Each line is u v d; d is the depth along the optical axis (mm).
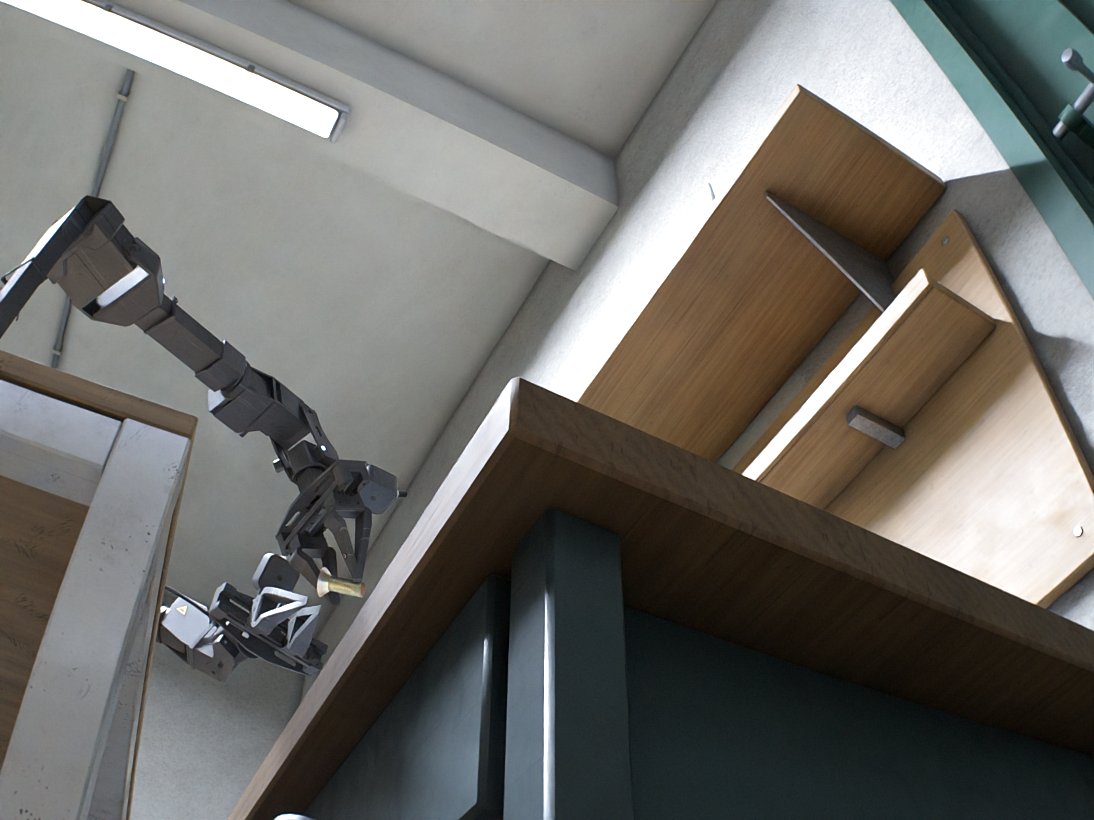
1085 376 892
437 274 2737
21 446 460
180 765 3244
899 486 1077
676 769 460
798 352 1372
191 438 506
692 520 477
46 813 343
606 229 2368
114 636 410
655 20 2269
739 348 1368
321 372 2959
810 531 505
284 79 2117
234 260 2703
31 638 628
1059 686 583
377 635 537
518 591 463
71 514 544
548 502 469
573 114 2431
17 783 345
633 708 472
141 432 492
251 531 3415
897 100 1379
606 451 464
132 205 2582
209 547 3476
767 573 502
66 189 2541
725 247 1265
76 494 482
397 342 2887
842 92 1540
